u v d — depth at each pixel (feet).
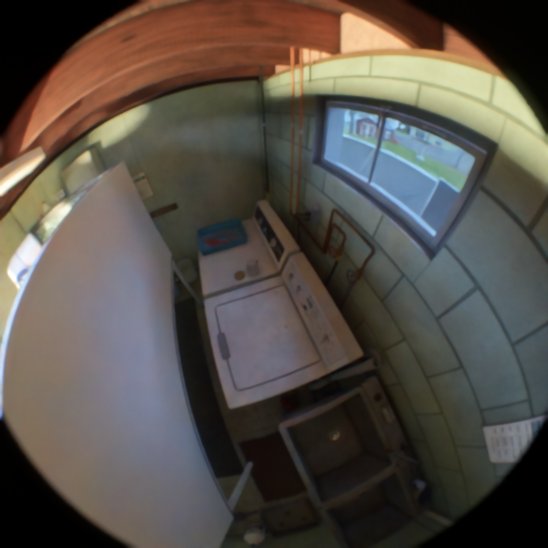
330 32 0.714
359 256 2.550
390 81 0.783
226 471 2.810
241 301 3.539
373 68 0.805
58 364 0.569
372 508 1.280
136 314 2.070
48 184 2.093
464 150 0.659
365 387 2.553
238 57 1.447
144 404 1.401
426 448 1.310
